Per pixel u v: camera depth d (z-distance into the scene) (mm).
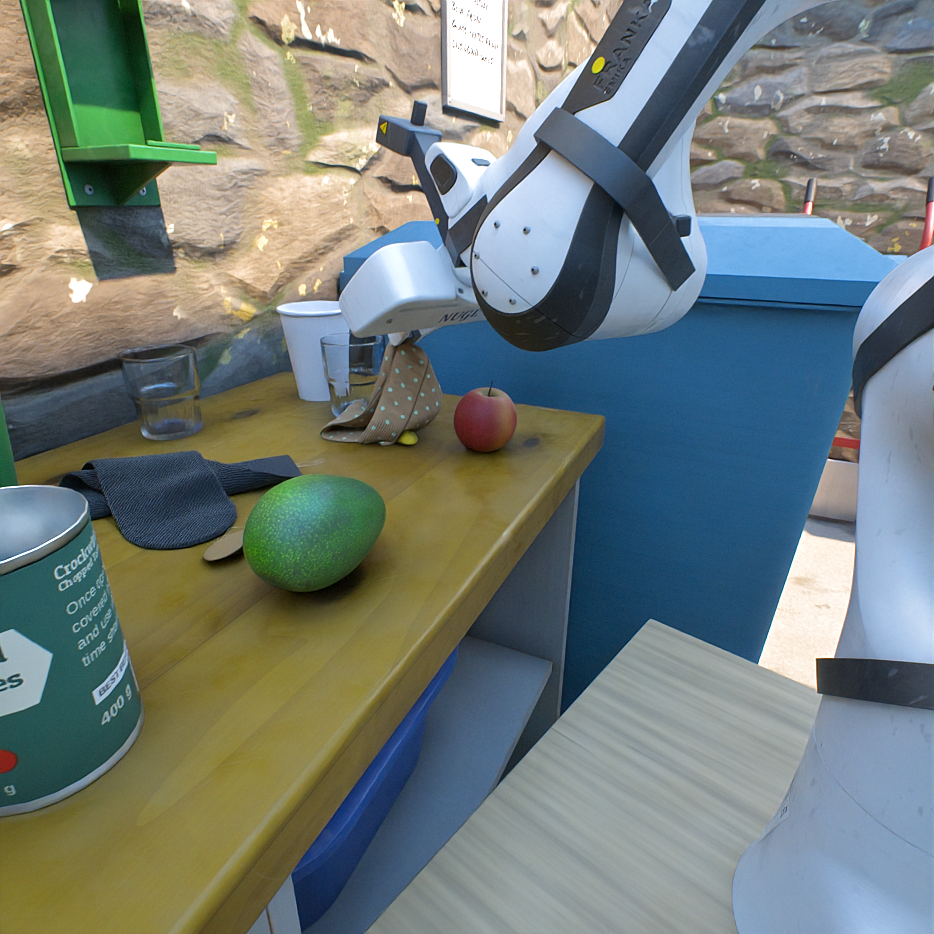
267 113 783
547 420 680
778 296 615
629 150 300
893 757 259
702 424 716
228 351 793
